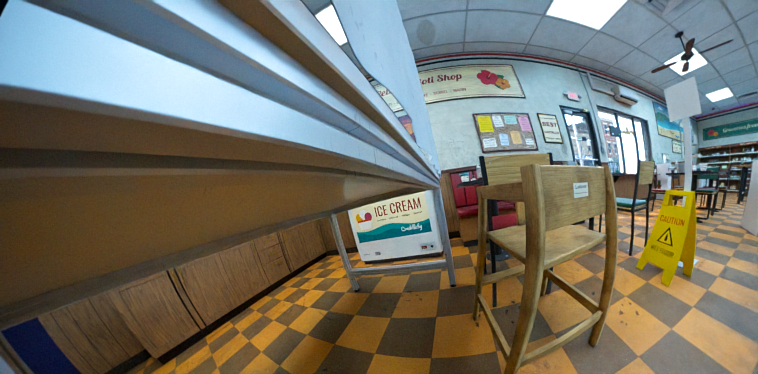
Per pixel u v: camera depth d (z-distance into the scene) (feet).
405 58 0.825
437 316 2.839
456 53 5.130
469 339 2.106
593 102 4.612
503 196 1.231
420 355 1.934
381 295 3.890
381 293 3.991
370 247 6.050
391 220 5.693
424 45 4.390
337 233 3.774
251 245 3.553
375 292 4.072
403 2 1.865
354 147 0.262
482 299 2.119
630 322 0.927
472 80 5.615
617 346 0.805
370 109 0.294
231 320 1.970
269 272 4.256
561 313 1.897
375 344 2.205
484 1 1.835
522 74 5.081
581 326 0.998
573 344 1.253
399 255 6.005
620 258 2.260
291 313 2.948
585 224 5.264
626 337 0.807
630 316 0.998
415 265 3.750
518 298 2.738
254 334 1.794
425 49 4.696
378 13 0.196
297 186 0.670
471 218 5.892
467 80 5.646
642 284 1.260
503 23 2.772
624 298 1.330
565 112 5.390
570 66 4.128
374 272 3.930
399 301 3.539
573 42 2.559
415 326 2.636
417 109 1.007
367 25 0.169
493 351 1.743
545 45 3.447
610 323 1.154
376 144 0.427
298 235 6.505
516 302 2.646
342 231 8.397
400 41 0.711
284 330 2.227
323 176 0.290
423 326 2.611
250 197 0.430
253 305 3.045
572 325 1.555
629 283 1.501
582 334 1.309
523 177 0.866
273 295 3.918
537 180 0.768
